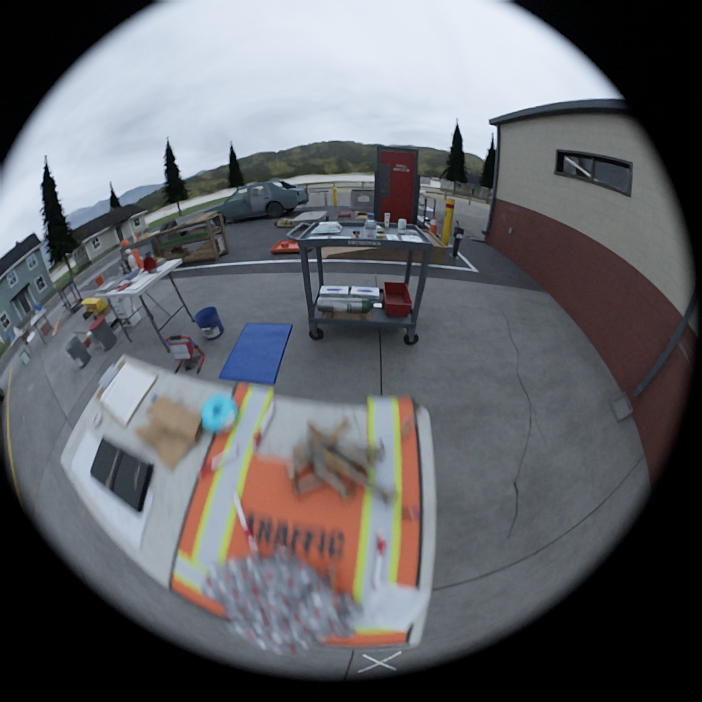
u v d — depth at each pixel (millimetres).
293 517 265
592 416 669
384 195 4789
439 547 483
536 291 2273
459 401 1165
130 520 153
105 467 221
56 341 1729
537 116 1115
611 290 909
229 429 414
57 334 1934
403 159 4080
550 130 1046
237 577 137
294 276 2700
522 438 834
